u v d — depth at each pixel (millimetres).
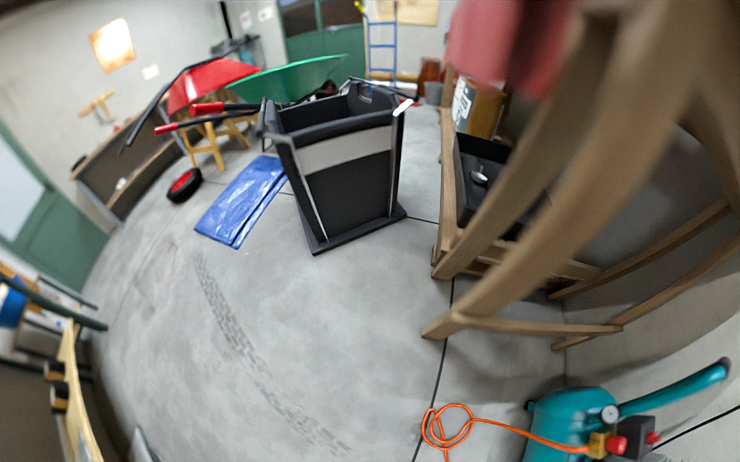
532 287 174
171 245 731
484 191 665
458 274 614
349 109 712
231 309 548
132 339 366
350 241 716
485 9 58
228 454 217
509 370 392
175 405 268
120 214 998
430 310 547
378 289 599
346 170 501
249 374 417
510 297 204
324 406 380
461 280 600
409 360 460
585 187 74
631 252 202
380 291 595
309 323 534
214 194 969
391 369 447
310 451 284
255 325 520
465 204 479
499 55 70
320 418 356
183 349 421
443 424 328
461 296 566
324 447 296
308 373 439
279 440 294
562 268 333
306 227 730
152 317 468
